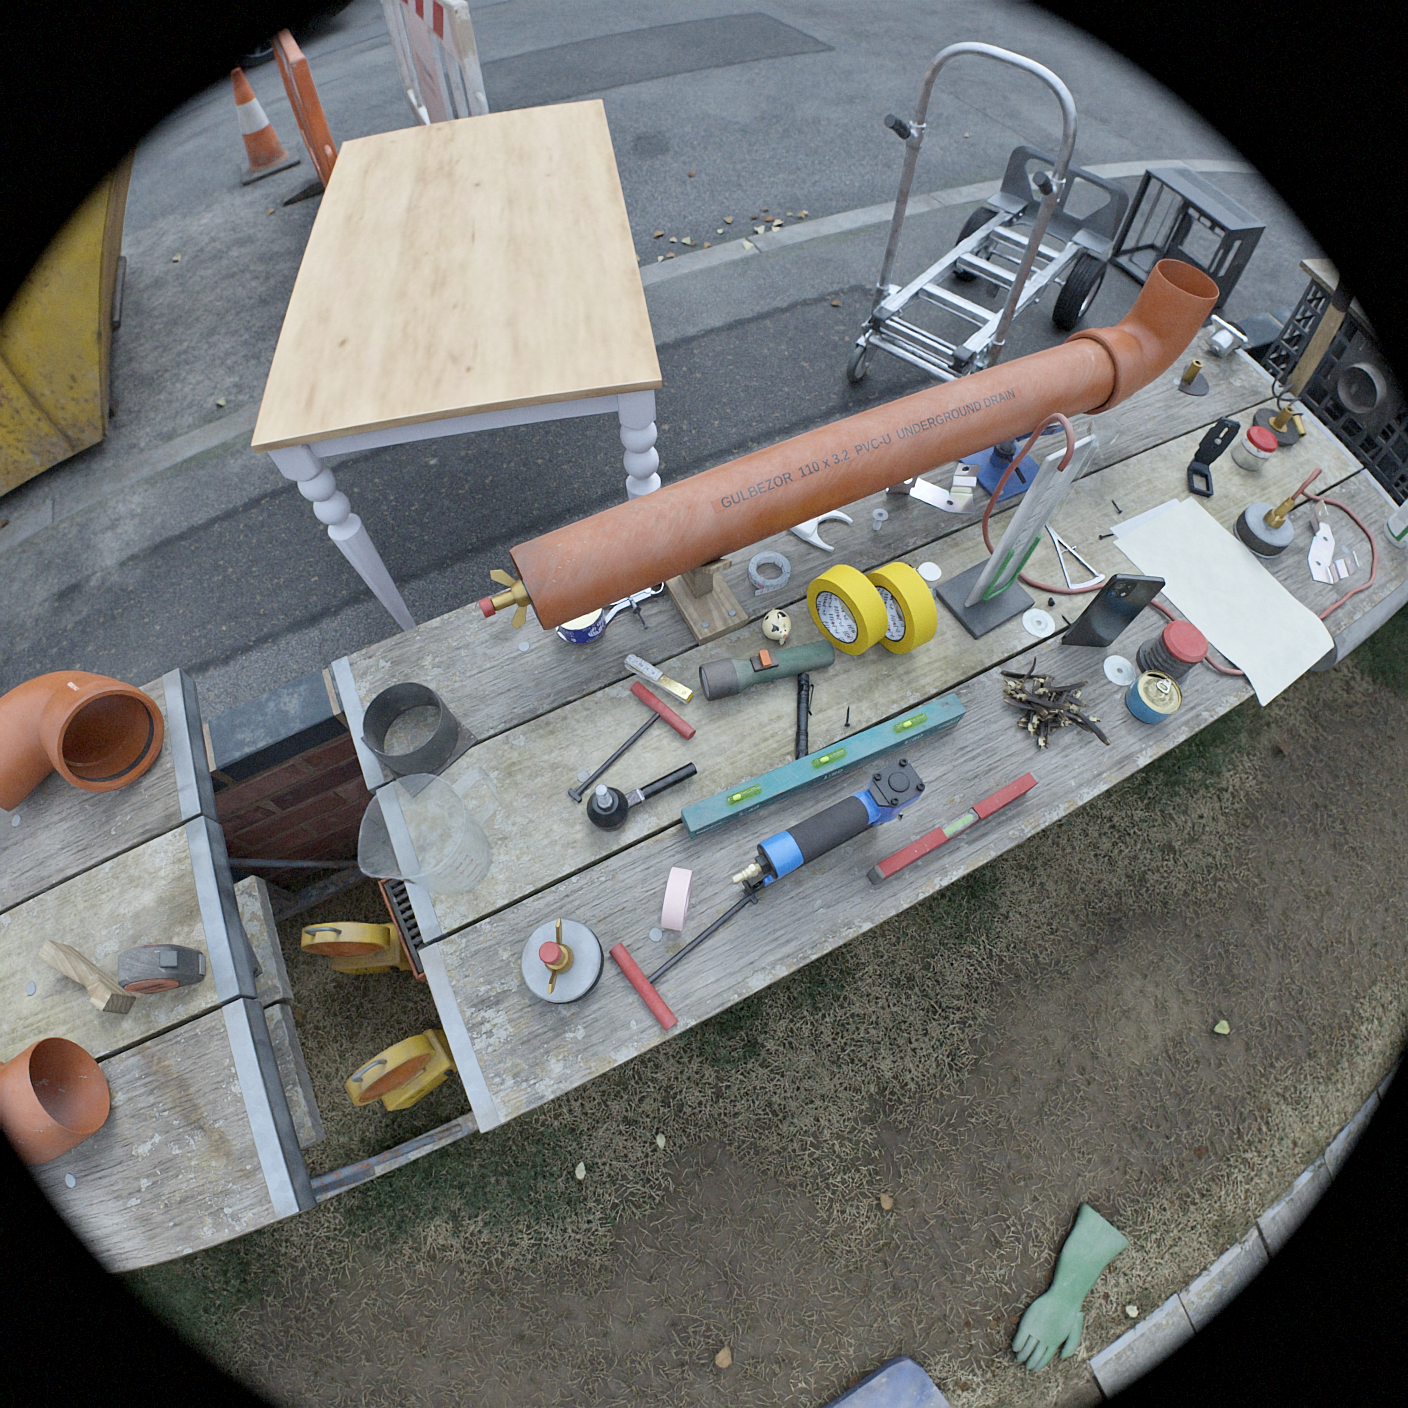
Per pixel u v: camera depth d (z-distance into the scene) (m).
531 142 1.516
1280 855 1.487
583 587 0.825
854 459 0.884
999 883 1.487
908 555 1.054
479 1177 1.254
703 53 3.518
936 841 0.818
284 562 1.919
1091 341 0.978
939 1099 1.305
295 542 1.951
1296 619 0.985
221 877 0.750
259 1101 0.636
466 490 2.015
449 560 1.903
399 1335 1.136
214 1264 1.169
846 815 0.746
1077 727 0.923
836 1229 1.211
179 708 0.831
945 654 0.977
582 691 0.964
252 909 1.132
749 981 0.795
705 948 0.812
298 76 1.409
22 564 1.972
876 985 1.400
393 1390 1.084
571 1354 1.127
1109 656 0.971
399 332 1.190
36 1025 0.661
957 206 2.688
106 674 1.774
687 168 2.843
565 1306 1.164
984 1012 1.365
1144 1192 1.206
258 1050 0.664
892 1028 1.366
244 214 2.876
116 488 2.086
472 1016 0.784
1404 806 1.521
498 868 0.859
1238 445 1.128
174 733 0.815
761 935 0.817
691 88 3.267
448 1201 1.243
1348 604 1.007
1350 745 1.601
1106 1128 1.264
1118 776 0.891
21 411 1.828
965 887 1.486
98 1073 0.631
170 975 0.643
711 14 3.893
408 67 2.606
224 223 2.854
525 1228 1.223
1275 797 1.549
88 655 1.804
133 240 2.896
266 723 1.104
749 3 4.023
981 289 2.414
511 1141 1.289
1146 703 0.899
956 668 0.967
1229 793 1.552
